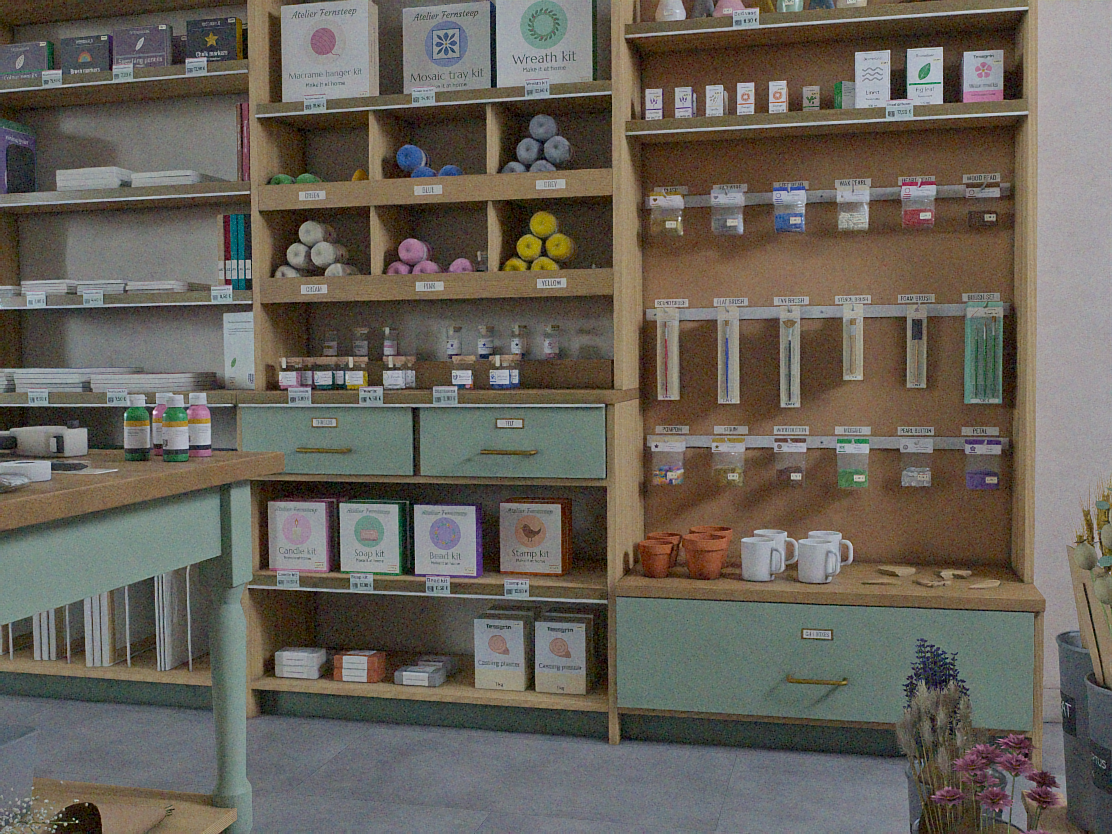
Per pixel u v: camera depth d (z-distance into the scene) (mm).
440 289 3024
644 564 2908
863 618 2696
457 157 3300
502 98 2952
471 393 2892
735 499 3162
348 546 3071
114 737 2954
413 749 2851
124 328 3580
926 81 2824
